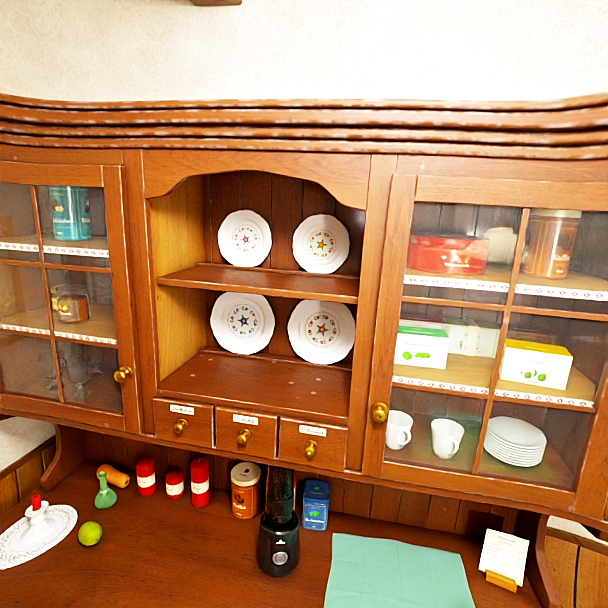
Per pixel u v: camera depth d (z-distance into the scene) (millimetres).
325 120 692
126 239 870
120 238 866
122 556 1130
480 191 689
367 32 973
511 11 908
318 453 907
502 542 1086
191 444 979
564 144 646
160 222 950
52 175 862
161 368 1021
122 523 1243
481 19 920
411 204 719
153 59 1102
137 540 1185
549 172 677
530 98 937
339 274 1120
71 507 1296
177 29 1068
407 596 1053
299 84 1039
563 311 716
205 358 1175
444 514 1255
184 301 1103
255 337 1210
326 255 1100
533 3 900
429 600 1046
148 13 1074
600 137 629
